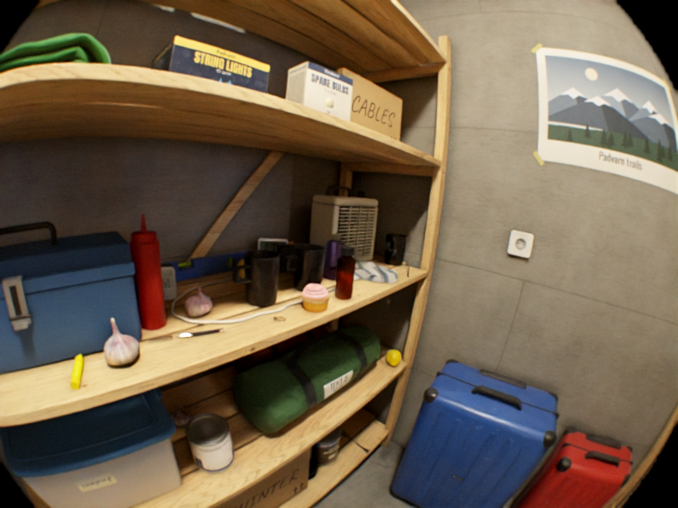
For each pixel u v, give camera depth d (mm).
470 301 971
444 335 1055
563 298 737
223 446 538
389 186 1140
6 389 189
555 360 759
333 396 888
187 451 583
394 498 942
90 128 417
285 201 1052
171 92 290
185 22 584
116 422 396
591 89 551
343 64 980
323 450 970
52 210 481
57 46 187
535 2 568
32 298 257
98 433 354
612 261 610
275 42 826
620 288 593
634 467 407
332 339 940
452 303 1020
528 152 759
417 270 1009
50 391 236
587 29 471
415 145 1034
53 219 487
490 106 812
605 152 575
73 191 515
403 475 880
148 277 425
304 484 853
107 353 318
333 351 873
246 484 524
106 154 558
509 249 844
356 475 1073
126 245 391
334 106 551
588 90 560
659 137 402
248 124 509
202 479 511
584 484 449
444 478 765
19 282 234
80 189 528
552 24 563
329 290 728
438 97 874
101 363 328
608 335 624
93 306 337
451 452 747
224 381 897
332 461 1015
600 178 606
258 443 659
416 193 1065
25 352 247
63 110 268
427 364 1117
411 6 901
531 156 754
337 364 842
